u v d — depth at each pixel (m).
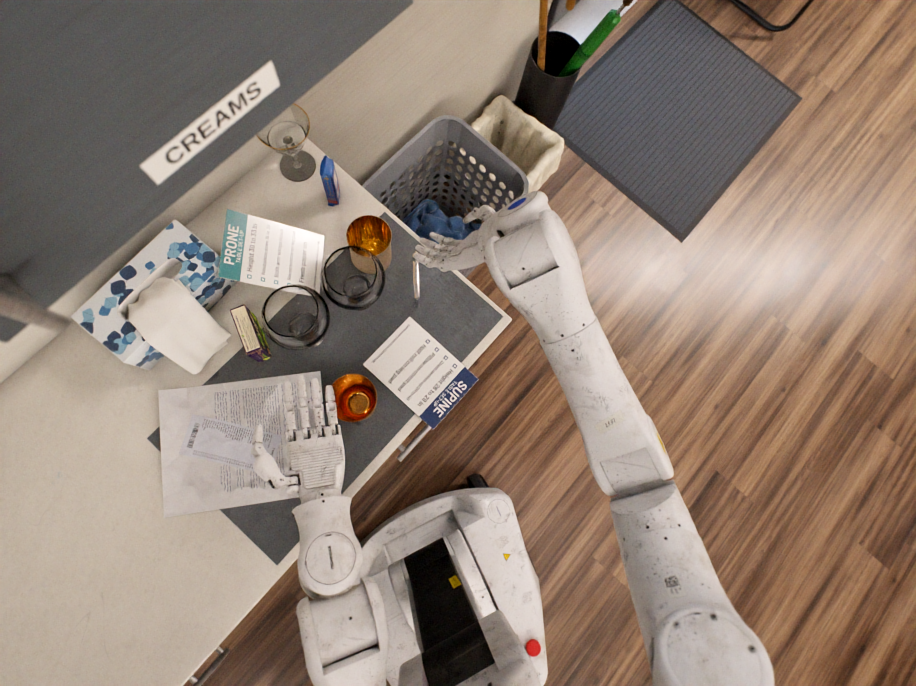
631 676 1.694
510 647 0.704
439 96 1.458
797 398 1.962
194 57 0.324
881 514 1.894
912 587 1.847
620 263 2.014
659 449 0.618
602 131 2.127
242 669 1.593
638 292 1.995
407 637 1.314
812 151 2.215
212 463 0.862
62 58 0.263
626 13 2.281
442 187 1.781
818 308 2.054
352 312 0.941
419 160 1.681
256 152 0.958
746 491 1.865
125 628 0.799
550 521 1.777
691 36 2.277
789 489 1.882
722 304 2.018
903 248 2.153
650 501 0.606
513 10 1.442
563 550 1.760
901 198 2.206
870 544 1.866
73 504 0.830
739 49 2.293
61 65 0.265
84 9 0.255
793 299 2.052
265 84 0.390
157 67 0.309
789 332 2.019
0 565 0.802
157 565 0.822
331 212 0.980
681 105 2.193
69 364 0.876
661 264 2.030
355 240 0.946
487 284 1.943
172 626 0.806
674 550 0.540
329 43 0.415
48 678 0.776
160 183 0.377
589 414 0.634
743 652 0.434
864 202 2.184
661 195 2.088
